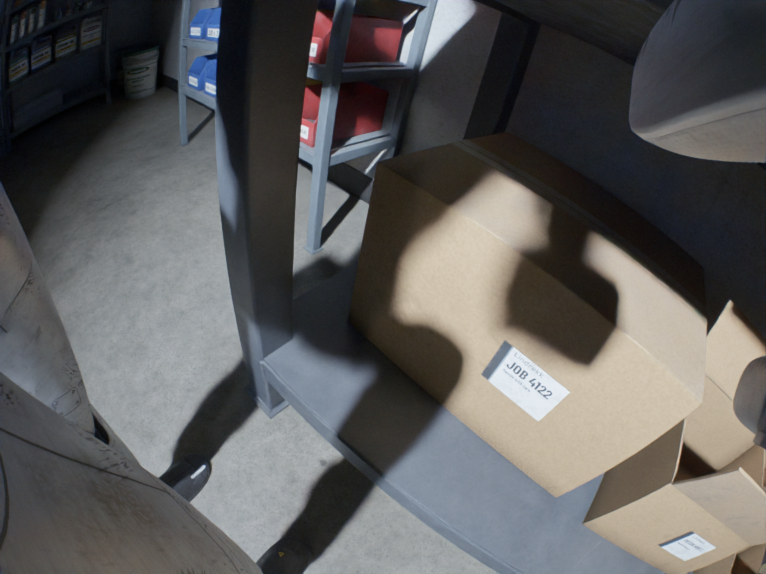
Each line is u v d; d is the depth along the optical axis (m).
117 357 0.656
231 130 0.306
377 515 0.571
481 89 0.699
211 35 0.927
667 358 0.281
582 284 0.333
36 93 1.350
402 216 0.437
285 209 0.398
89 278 0.780
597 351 0.324
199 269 0.903
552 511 0.433
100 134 1.410
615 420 0.334
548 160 0.582
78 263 0.803
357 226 1.167
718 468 0.428
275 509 0.539
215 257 0.947
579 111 0.688
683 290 0.384
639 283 0.364
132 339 0.701
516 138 0.628
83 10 1.070
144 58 1.656
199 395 0.661
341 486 0.600
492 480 0.466
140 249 0.904
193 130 1.516
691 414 0.459
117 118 1.578
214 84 1.037
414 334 0.518
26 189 0.980
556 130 0.750
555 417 0.396
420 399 0.548
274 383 0.553
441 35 0.801
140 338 0.710
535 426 0.426
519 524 0.416
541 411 0.408
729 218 0.530
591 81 0.631
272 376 0.542
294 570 0.442
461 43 0.782
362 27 0.722
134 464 0.089
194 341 0.748
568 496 0.453
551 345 0.363
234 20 0.232
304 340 0.584
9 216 0.122
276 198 0.377
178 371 0.684
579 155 0.742
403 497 0.444
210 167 1.282
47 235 0.839
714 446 0.430
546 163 0.566
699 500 0.248
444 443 0.500
